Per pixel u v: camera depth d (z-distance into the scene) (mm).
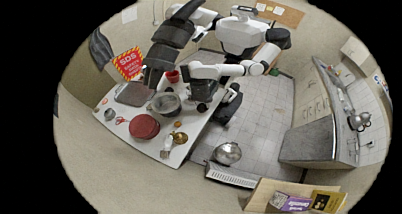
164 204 156
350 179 441
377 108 362
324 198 189
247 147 1342
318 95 1085
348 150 514
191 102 678
